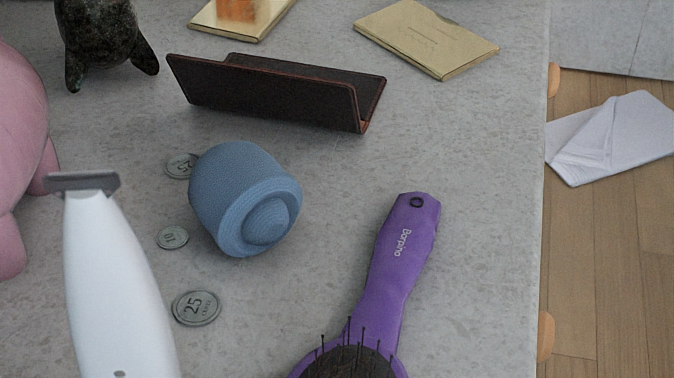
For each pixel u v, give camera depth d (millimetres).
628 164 1731
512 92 567
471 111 550
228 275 441
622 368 1369
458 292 433
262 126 538
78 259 245
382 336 397
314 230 467
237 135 530
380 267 429
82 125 539
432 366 398
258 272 443
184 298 427
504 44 612
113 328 260
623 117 1845
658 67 1950
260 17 628
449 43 602
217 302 425
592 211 1649
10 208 421
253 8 638
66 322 418
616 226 1618
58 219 473
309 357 388
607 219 1632
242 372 395
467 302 427
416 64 587
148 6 653
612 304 1471
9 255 430
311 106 505
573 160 1721
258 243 431
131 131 534
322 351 376
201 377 393
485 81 576
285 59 597
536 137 530
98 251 243
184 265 447
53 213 477
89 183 237
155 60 571
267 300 428
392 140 527
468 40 605
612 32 1921
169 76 581
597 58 1973
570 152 1737
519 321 418
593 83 1980
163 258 451
